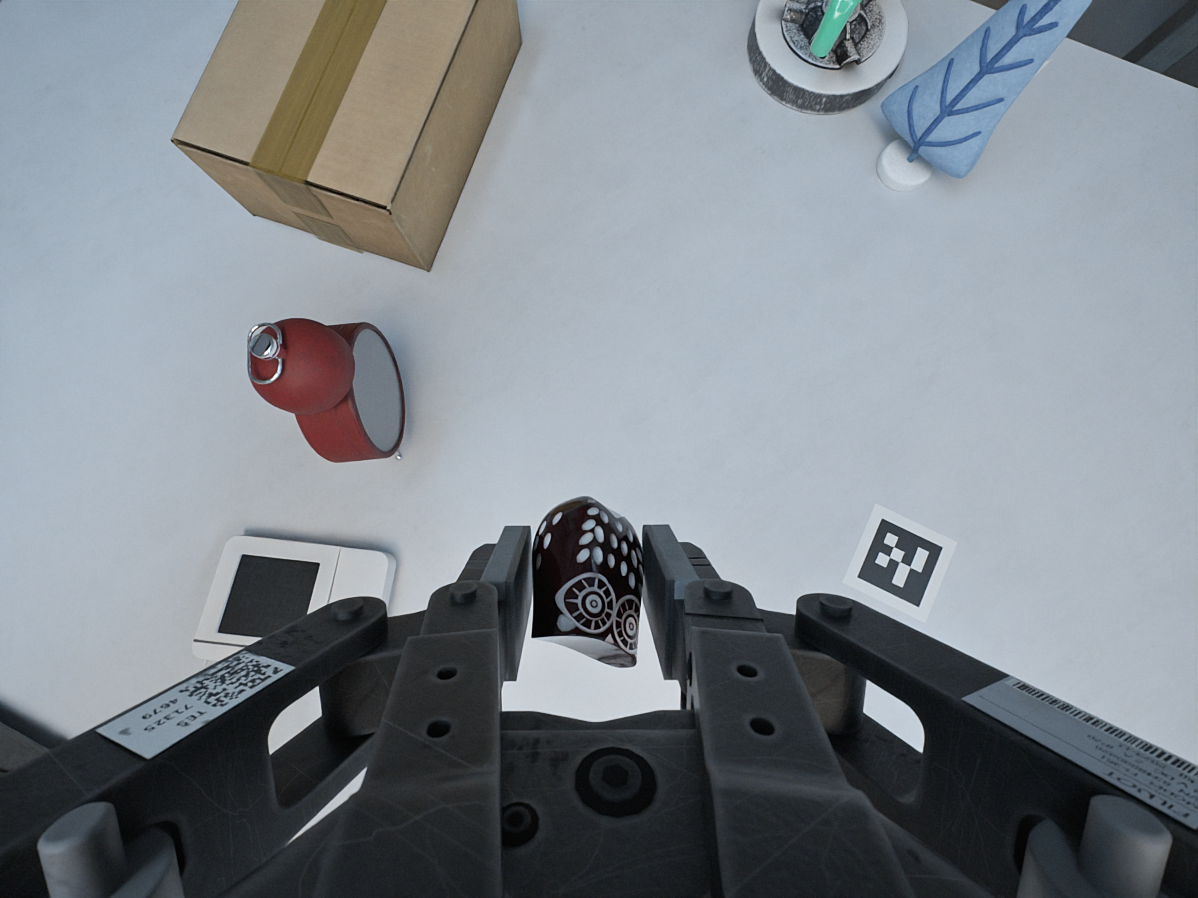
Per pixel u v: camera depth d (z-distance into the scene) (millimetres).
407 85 386
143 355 466
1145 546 432
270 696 63
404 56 390
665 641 97
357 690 78
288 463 451
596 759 52
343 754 76
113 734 55
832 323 461
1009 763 55
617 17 506
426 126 385
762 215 476
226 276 475
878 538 435
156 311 472
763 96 493
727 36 502
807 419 450
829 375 455
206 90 388
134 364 465
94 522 446
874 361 456
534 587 117
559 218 479
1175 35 603
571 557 113
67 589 439
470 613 81
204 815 57
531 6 509
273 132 383
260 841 63
